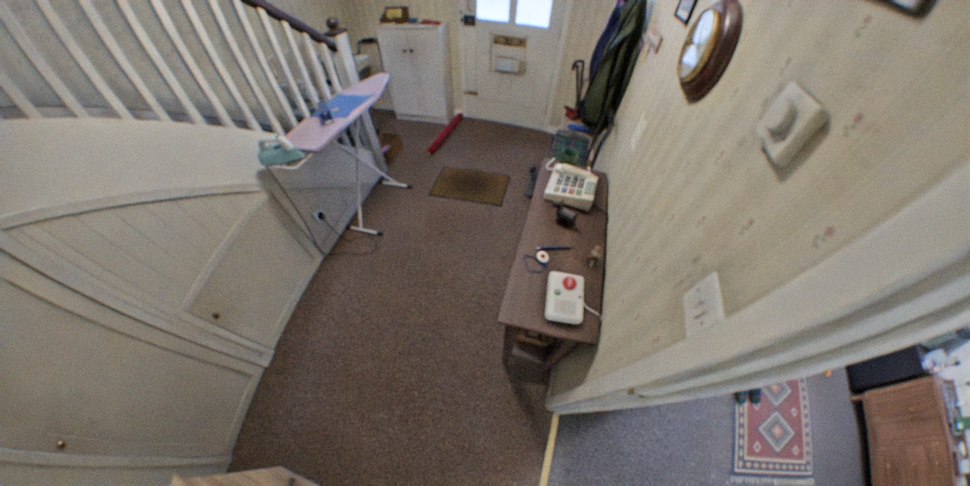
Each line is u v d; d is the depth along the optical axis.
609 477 1.303
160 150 0.543
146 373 0.626
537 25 1.755
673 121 0.593
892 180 0.119
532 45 1.912
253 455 1.105
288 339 1.441
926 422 0.884
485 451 1.317
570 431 1.405
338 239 1.811
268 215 1.175
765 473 1.325
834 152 0.176
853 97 0.145
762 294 0.266
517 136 2.580
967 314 0.074
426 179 2.164
